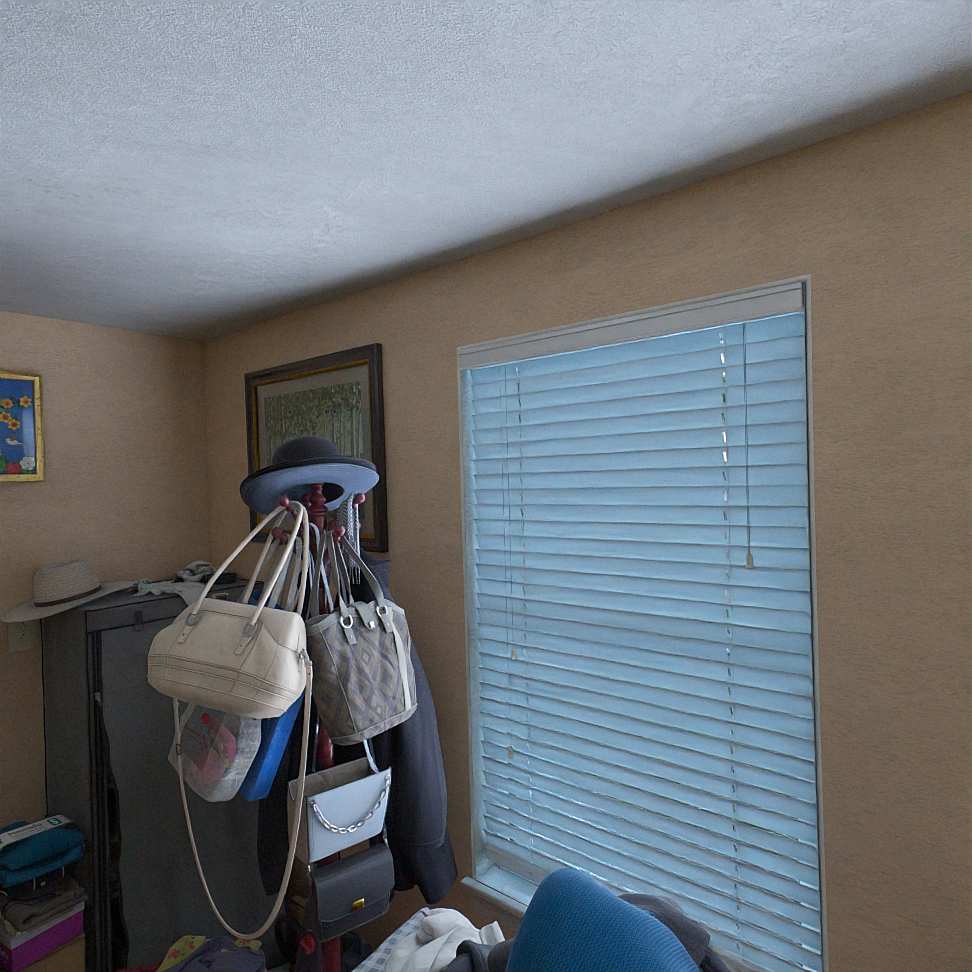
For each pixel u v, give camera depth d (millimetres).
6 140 1178
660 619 1537
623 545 1594
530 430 1764
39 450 2322
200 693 1317
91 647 2065
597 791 1677
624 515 1596
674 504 1517
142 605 2173
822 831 1297
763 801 1409
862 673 1241
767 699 1393
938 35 968
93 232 1602
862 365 1224
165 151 1224
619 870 1626
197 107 1086
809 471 1292
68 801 2182
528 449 1774
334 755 1776
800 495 1338
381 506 2067
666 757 1550
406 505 2034
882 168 1196
